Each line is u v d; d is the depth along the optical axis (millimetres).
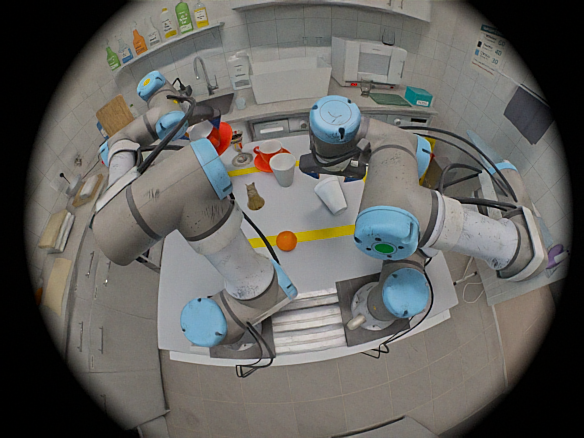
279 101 1024
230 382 975
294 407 877
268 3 627
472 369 801
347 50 869
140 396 594
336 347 451
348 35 1001
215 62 1069
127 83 921
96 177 779
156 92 253
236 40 957
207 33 848
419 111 989
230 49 1009
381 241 159
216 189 186
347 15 851
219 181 184
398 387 883
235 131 750
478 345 901
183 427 697
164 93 259
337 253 596
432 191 162
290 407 878
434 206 151
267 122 1042
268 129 1074
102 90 842
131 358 702
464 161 1323
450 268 1312
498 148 888
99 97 875
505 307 999
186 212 178
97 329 545
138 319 922
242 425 779
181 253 615
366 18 860
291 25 919
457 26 708
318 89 989
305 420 814
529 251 108
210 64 1072
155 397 707
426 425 638
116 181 169
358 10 806
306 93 1005
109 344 585
